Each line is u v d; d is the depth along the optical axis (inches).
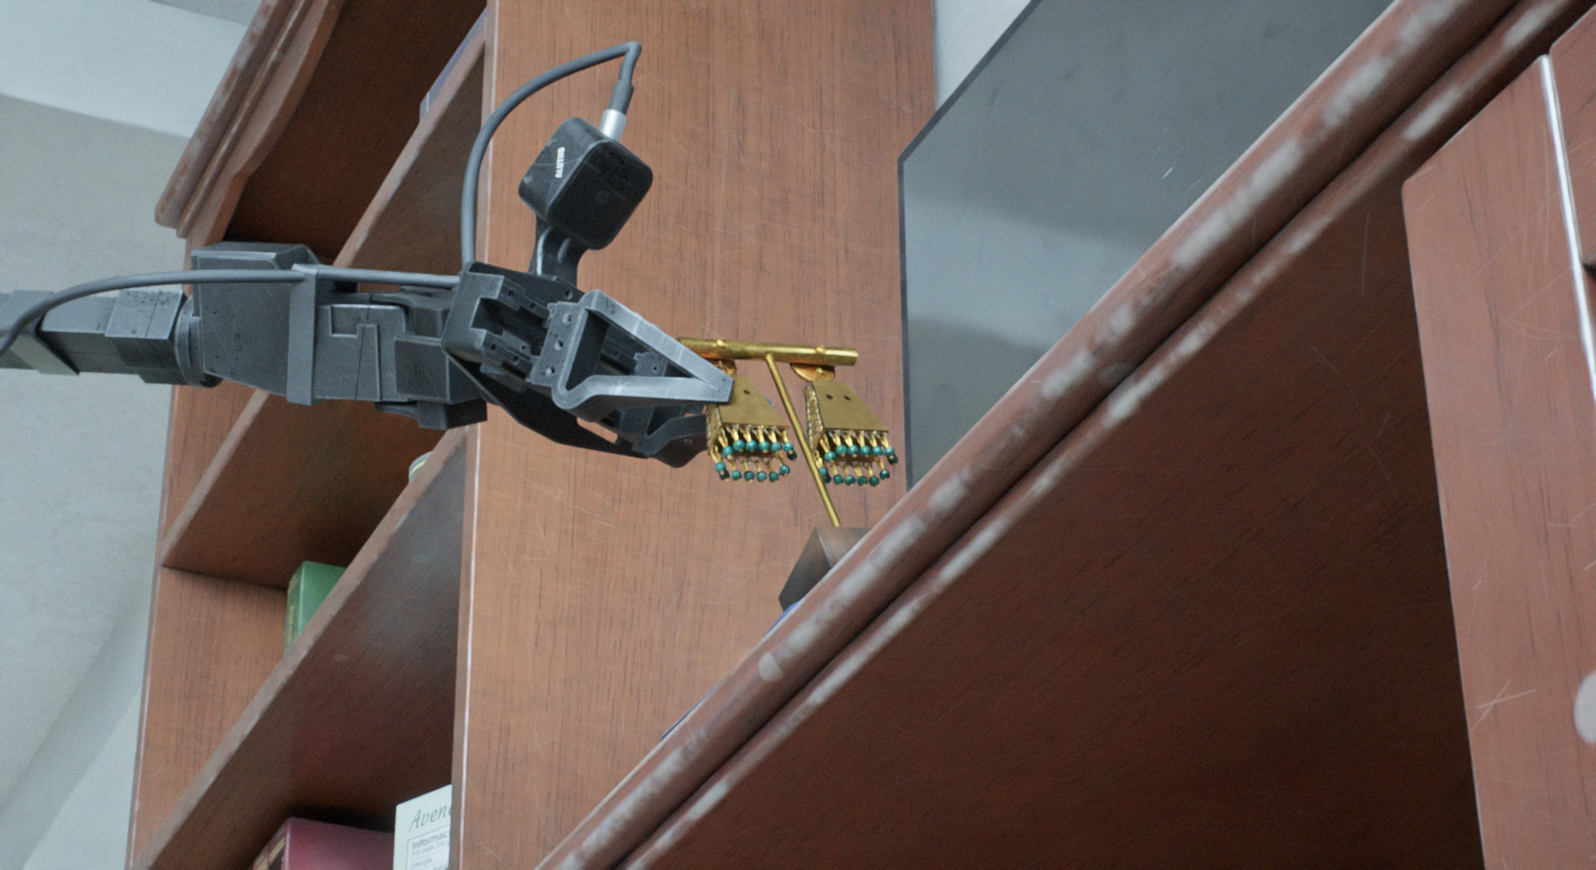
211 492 100.36
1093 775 39.87
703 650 74.55
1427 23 27.84
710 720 39.62
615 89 59.53
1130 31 55.57
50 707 183.70
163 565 104.37
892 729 38.66
